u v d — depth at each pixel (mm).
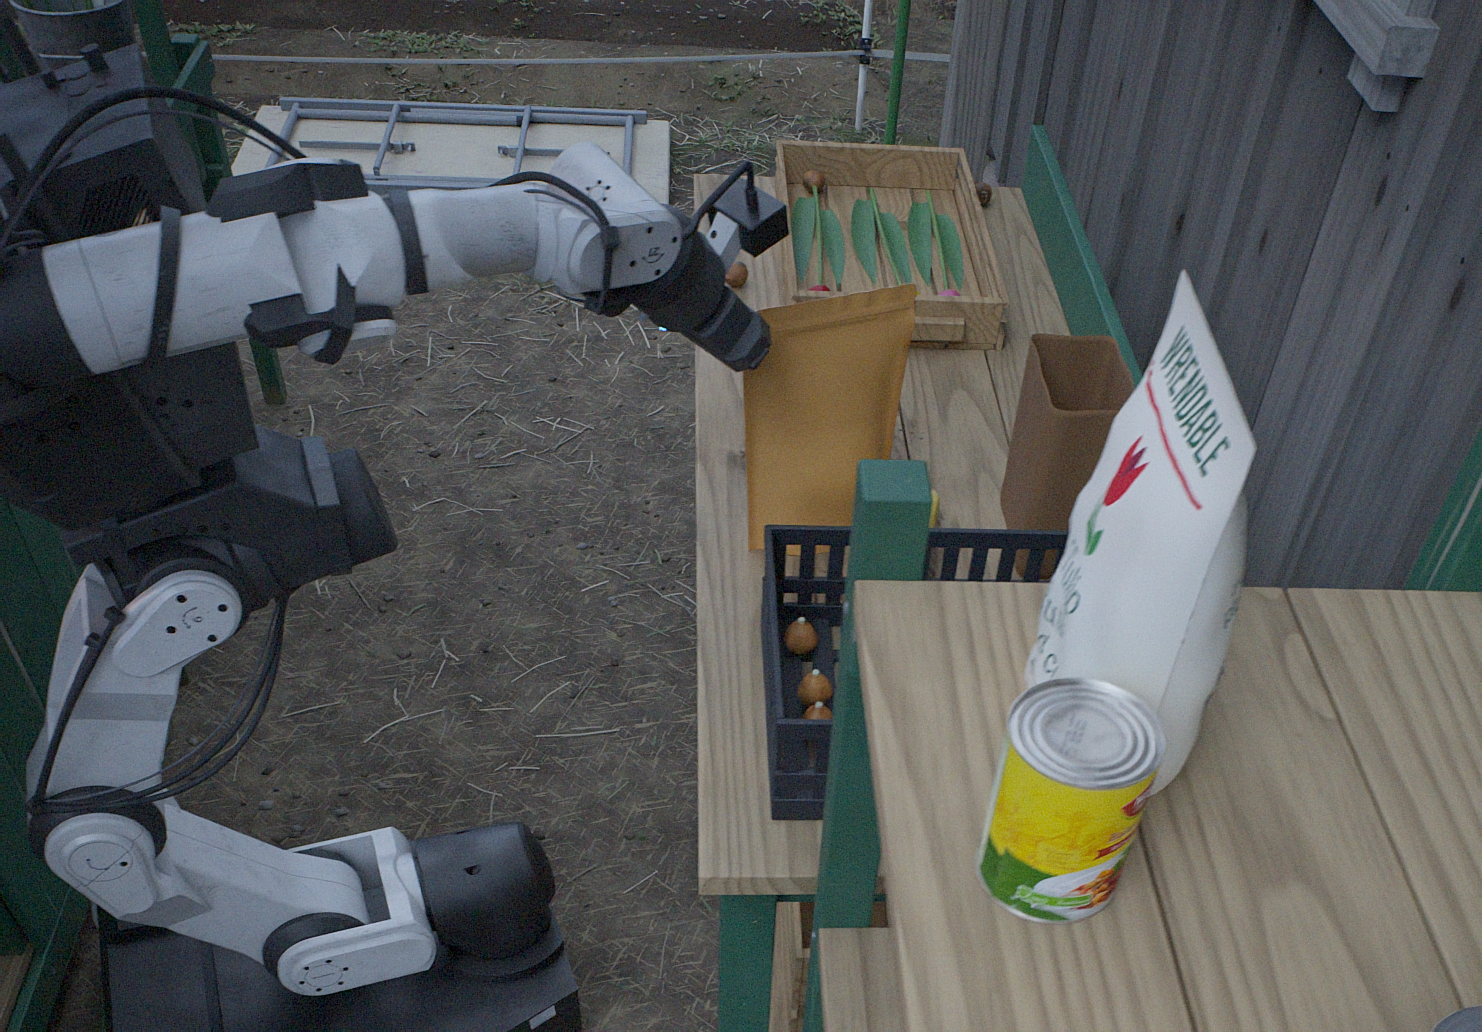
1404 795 793
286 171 1003
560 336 3438
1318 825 773
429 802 2431
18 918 1953
